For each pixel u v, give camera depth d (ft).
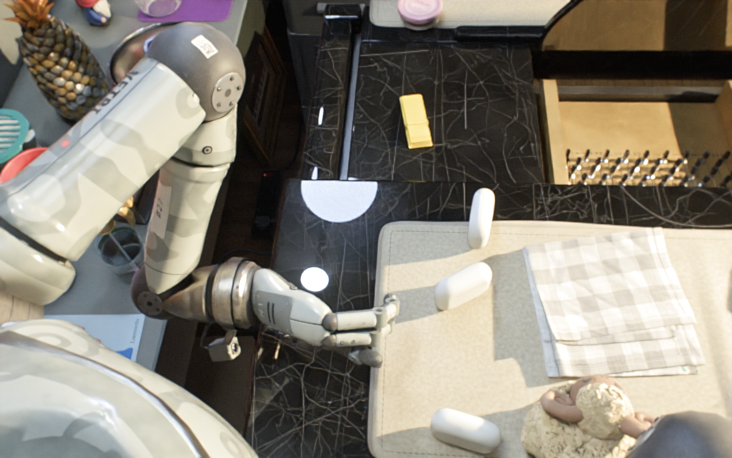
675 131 3.074
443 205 2.329
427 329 2.069
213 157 1.632
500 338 2.036
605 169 2.981
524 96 2.855
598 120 3.142
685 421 1.013
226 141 1.633
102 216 1.407
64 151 1.365
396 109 2.863
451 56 3.021
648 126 3.101
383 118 2.839
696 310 2.044
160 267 1.796
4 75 4.126
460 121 2.801
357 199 2.368
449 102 2.865
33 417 0.980
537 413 1.780
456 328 2.064
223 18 4.420
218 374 5.173
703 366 1.946
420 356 2.021
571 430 1.714
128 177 1.418
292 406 1.967
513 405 1.920
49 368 1.060
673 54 3.186
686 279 2.104
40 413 0.982
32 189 1.322
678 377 1.933
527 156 2.674
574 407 1.690
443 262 2.197
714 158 2.974
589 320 2.019
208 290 1.820
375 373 2.001
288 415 1.952
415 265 2.198
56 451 0.985
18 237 1.303
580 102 3.212
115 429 0.973
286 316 1.770
